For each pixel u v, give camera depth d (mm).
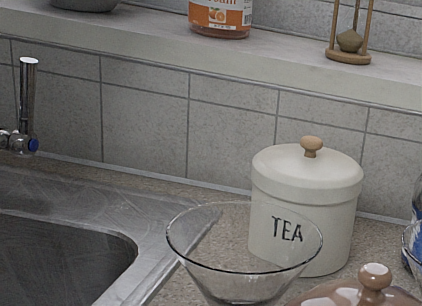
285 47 711
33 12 650
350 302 326
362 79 647
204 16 677
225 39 694
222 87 652
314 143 544
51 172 657
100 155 695
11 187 613
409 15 777
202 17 678
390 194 686
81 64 654
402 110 646
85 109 674
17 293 599
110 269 582
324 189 519
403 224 696
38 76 663
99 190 640
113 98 667
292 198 519
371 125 656
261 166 531
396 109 646
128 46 652
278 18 791
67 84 664
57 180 645
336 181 528
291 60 651
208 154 684
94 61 652
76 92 667
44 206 590
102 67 654
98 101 669
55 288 594
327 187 521
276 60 646
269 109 658
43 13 653
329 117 656
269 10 788
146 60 650
